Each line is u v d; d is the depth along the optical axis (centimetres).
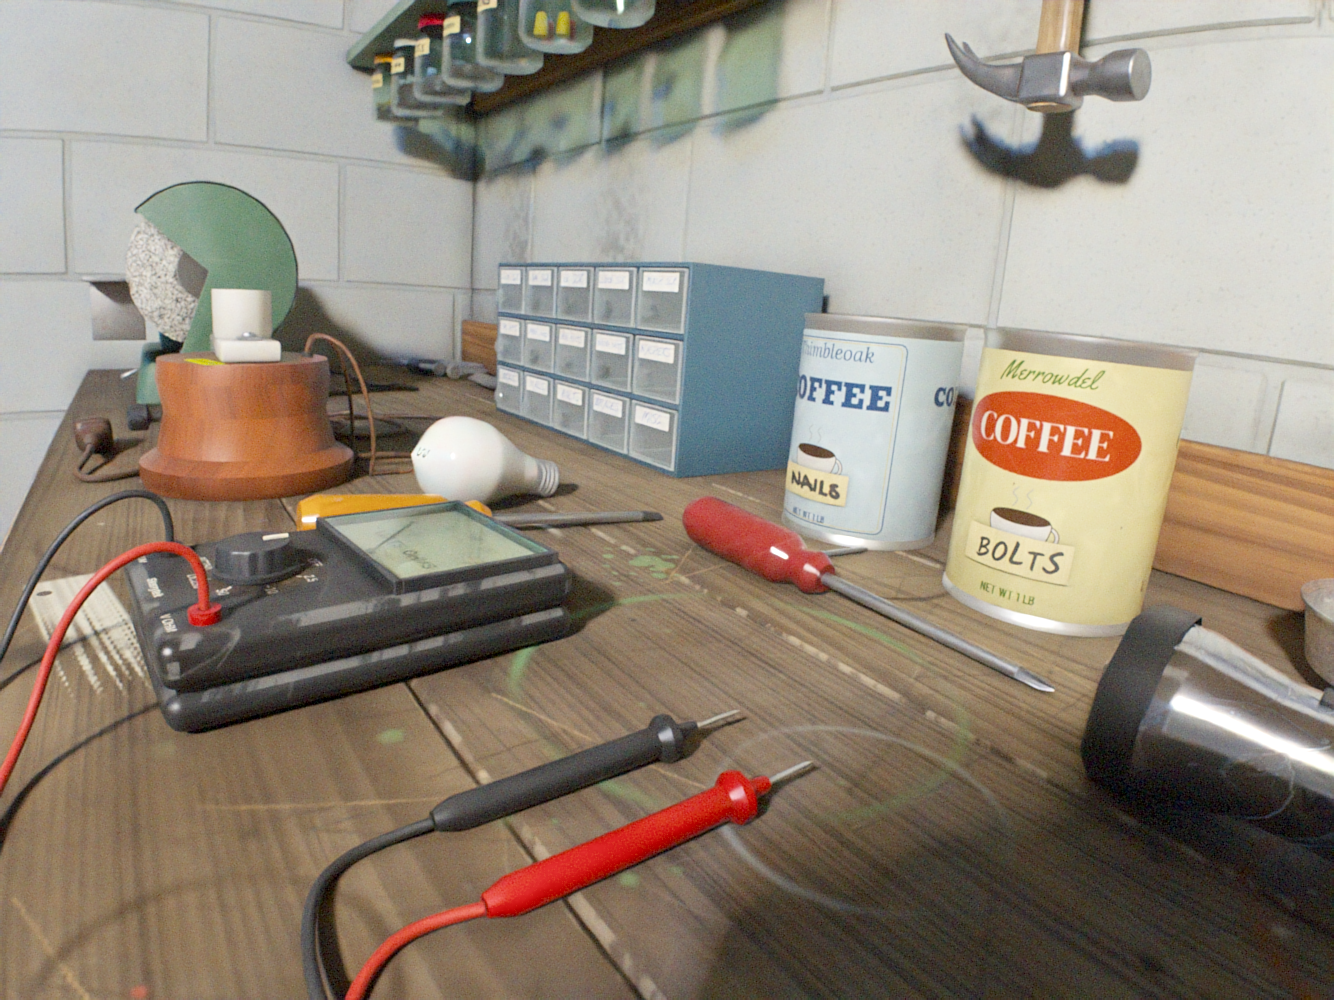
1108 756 21.8
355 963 15.3
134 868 16.9
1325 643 29.3
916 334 44.1
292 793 20.5
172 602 24.0
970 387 59.6
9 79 90.3
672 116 86.9
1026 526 35.9
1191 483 44.9
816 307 67.3
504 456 47.6
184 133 106.3
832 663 31.6
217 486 46.3
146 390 78.1
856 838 20.7
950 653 33.1
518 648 30.5
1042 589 36.0
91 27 94.8
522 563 29.5
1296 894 18.5
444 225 133.6
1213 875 19.4
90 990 13.4
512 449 49.0
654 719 23.6
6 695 23.1
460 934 16.4
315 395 51.1
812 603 37.7
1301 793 18.4
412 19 94.9
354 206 123.9
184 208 68.3
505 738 24.3
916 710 28.3
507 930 16.7
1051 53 42.1
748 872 19.2
